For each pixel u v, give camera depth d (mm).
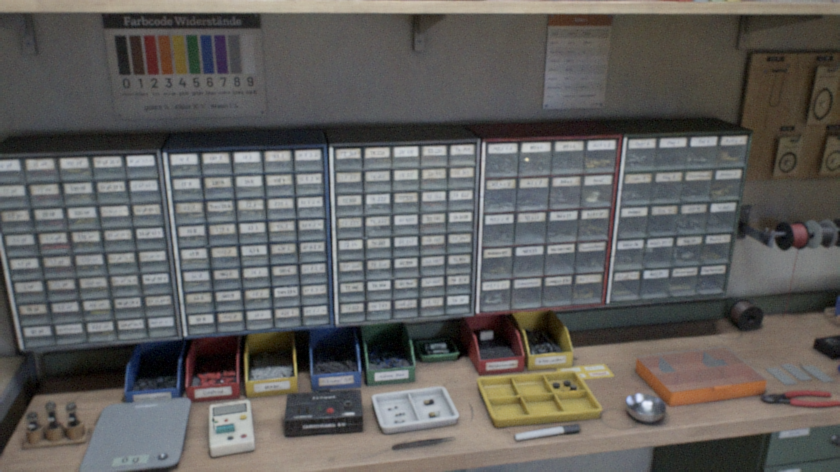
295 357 1678
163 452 1312
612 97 1649
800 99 1721
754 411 1491
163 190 1374
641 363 1602
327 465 1311
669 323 1866
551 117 1636
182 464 1309
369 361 1639
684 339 1784
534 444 1378
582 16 1569
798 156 1747
